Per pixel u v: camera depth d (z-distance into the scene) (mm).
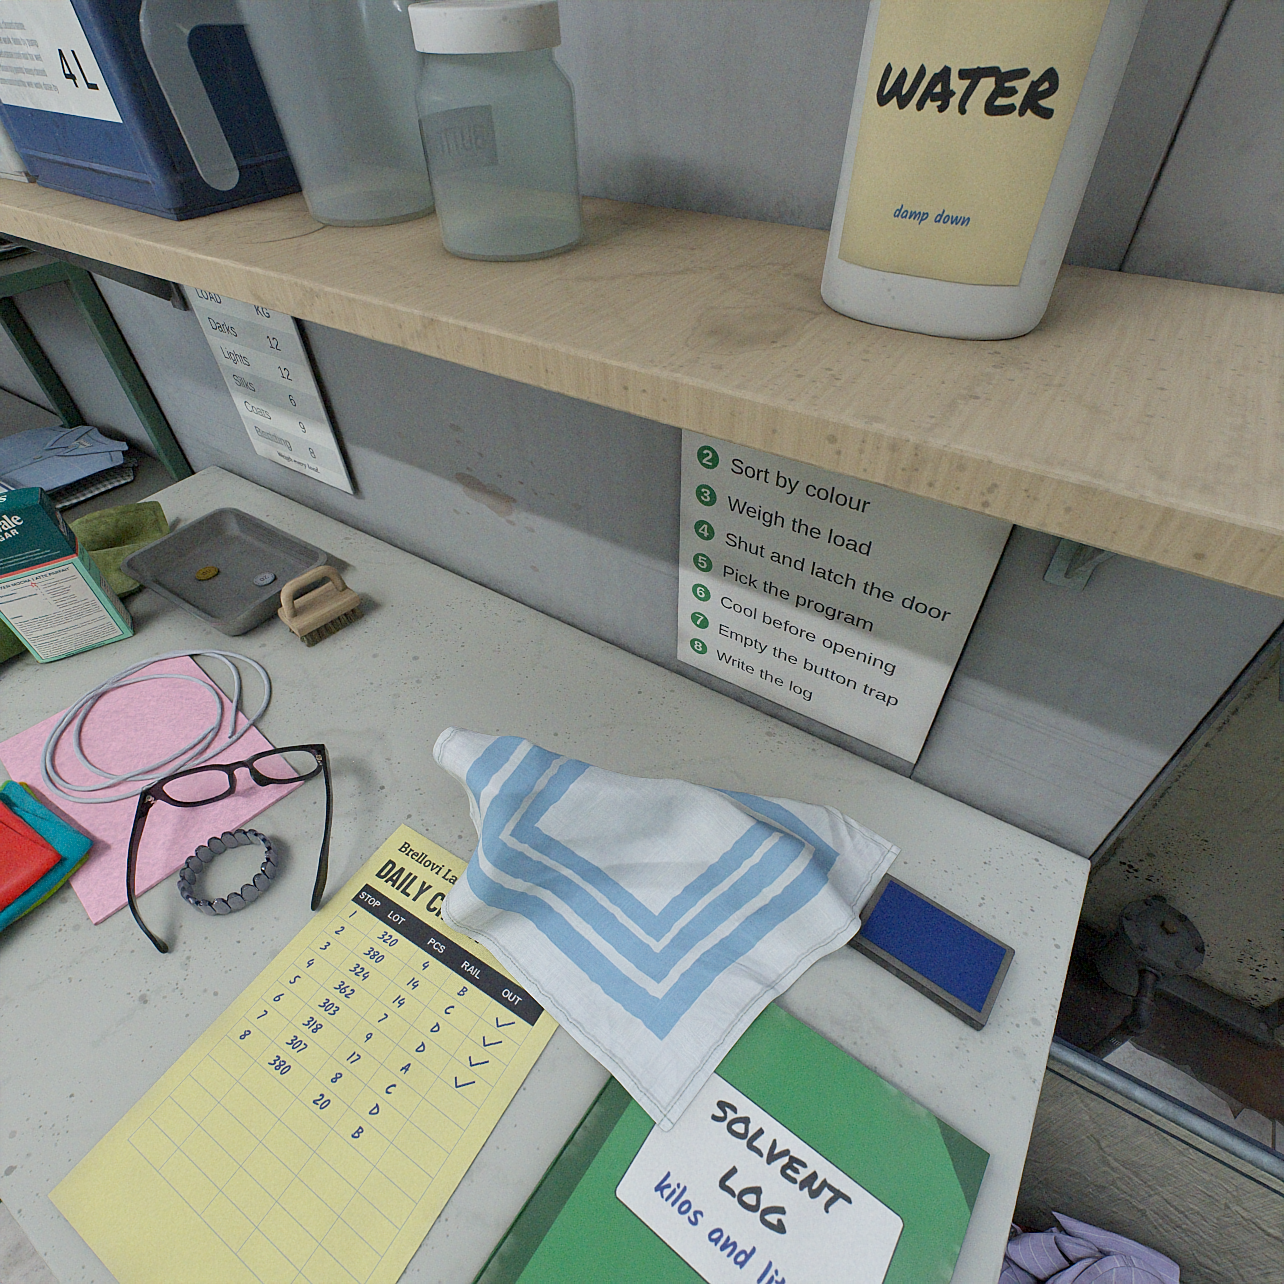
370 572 871
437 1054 486
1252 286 330
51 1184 440
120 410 1156
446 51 324
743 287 345
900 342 293
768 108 395
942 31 239
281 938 547
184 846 602
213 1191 435
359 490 887
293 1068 482
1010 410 249
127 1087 477
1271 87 292
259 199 485
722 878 534
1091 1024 1276
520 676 740
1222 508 204
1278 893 1095
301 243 413
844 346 292
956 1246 400
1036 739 547
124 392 1105
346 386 771
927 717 578
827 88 374
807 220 418
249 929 553
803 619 589
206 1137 455
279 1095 471
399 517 873
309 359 779
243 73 450
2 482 1017
